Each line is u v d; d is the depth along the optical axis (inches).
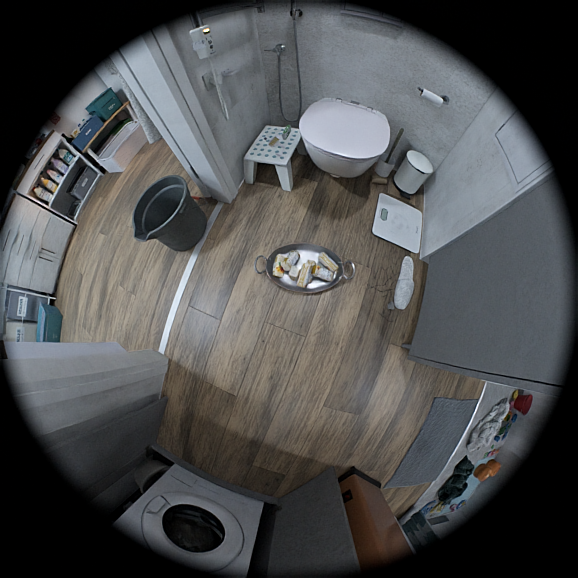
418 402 31.91
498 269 13.78
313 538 12.63
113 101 29.72
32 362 7.75
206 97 17.77
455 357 18.18
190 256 39.33
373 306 35.82
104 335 37.78
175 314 37.55
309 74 22.32
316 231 38.67
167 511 14.84
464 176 21.29
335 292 36.62
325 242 38.22
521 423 20.98
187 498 20.44
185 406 34.36
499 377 9.75
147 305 38.24
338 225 38.66
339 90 24.53
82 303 39.87
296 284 34.08
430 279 30.91
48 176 24.90
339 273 36.42
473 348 15.41
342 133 22.54
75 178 40.21
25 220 19.76
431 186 35.32
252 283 37.68
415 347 29.06
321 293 36.73
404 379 33.10
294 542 13.01
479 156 15.83
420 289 35.74
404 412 31.82
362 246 37.74
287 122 38.07
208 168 28.99
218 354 35.90
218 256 38.93
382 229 37.17
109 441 15.76
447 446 28.21
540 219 6.61
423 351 26.21
